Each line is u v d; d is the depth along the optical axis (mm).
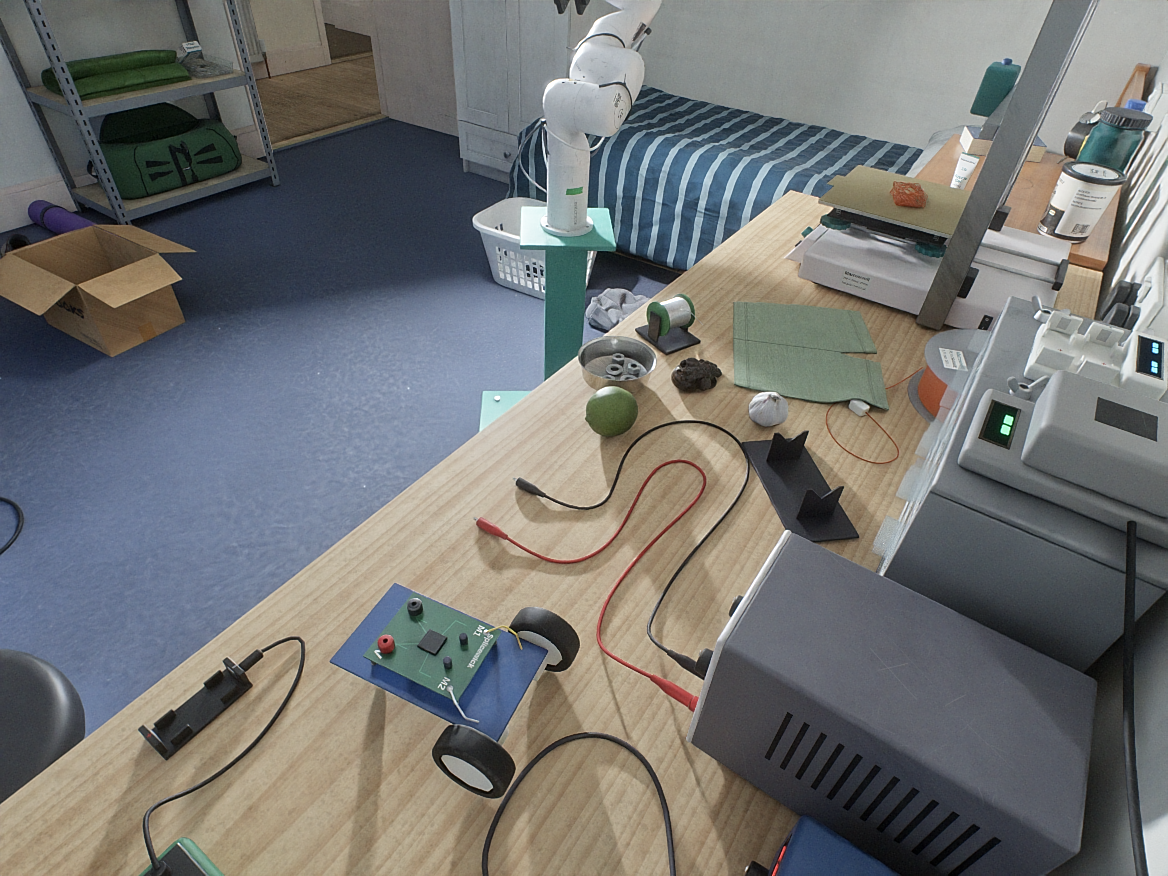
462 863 494
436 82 4038
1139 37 2357
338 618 644
